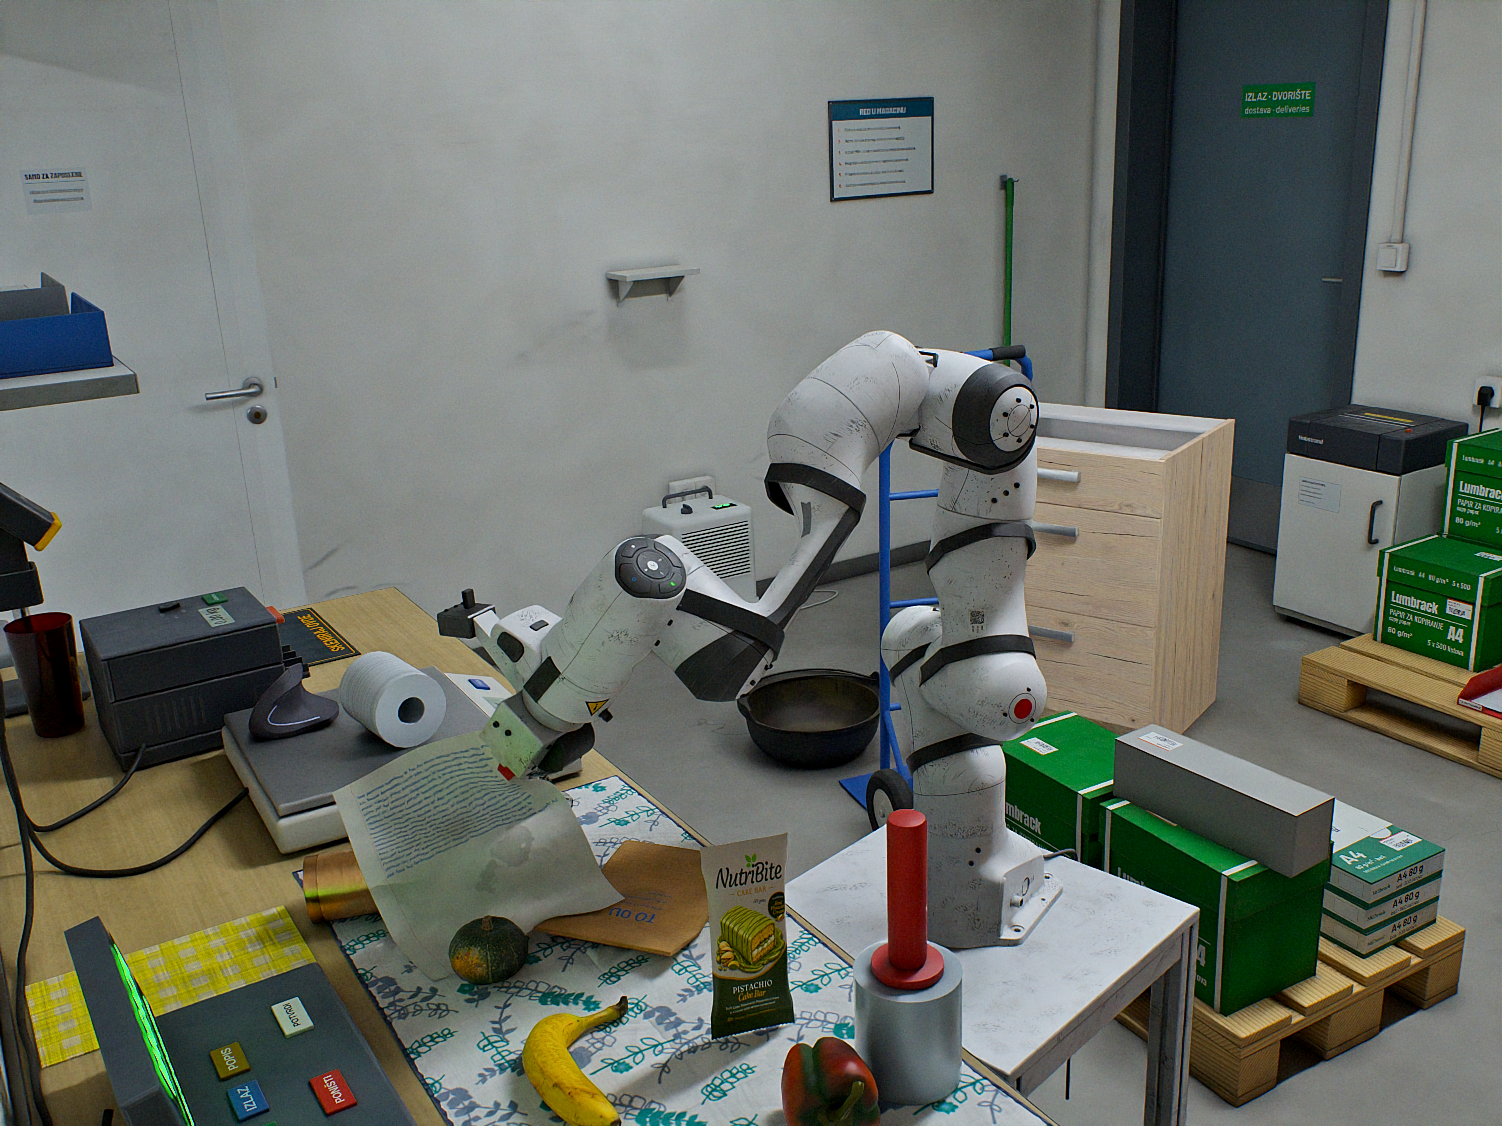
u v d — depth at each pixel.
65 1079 1.208
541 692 1.290
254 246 3.775
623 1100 1.151
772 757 3.744
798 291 4.730
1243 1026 2.359
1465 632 3.733
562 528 4.479
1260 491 5.169
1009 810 2.819
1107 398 5.445
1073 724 2.892
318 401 3.969
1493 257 4.042
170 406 3.473
